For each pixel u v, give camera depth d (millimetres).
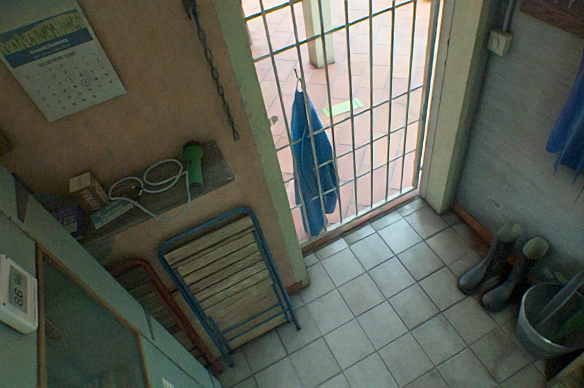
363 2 4504
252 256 1687
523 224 1914
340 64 3711
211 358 1903
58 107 1013
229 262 1651
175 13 1007
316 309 2144
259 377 1950
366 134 3014
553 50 1384
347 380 1882
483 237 2267
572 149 1475
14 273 590
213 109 1239
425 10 4172
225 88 1211
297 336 2060
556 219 1704
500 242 1870
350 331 2036
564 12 1273
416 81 3364
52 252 788
